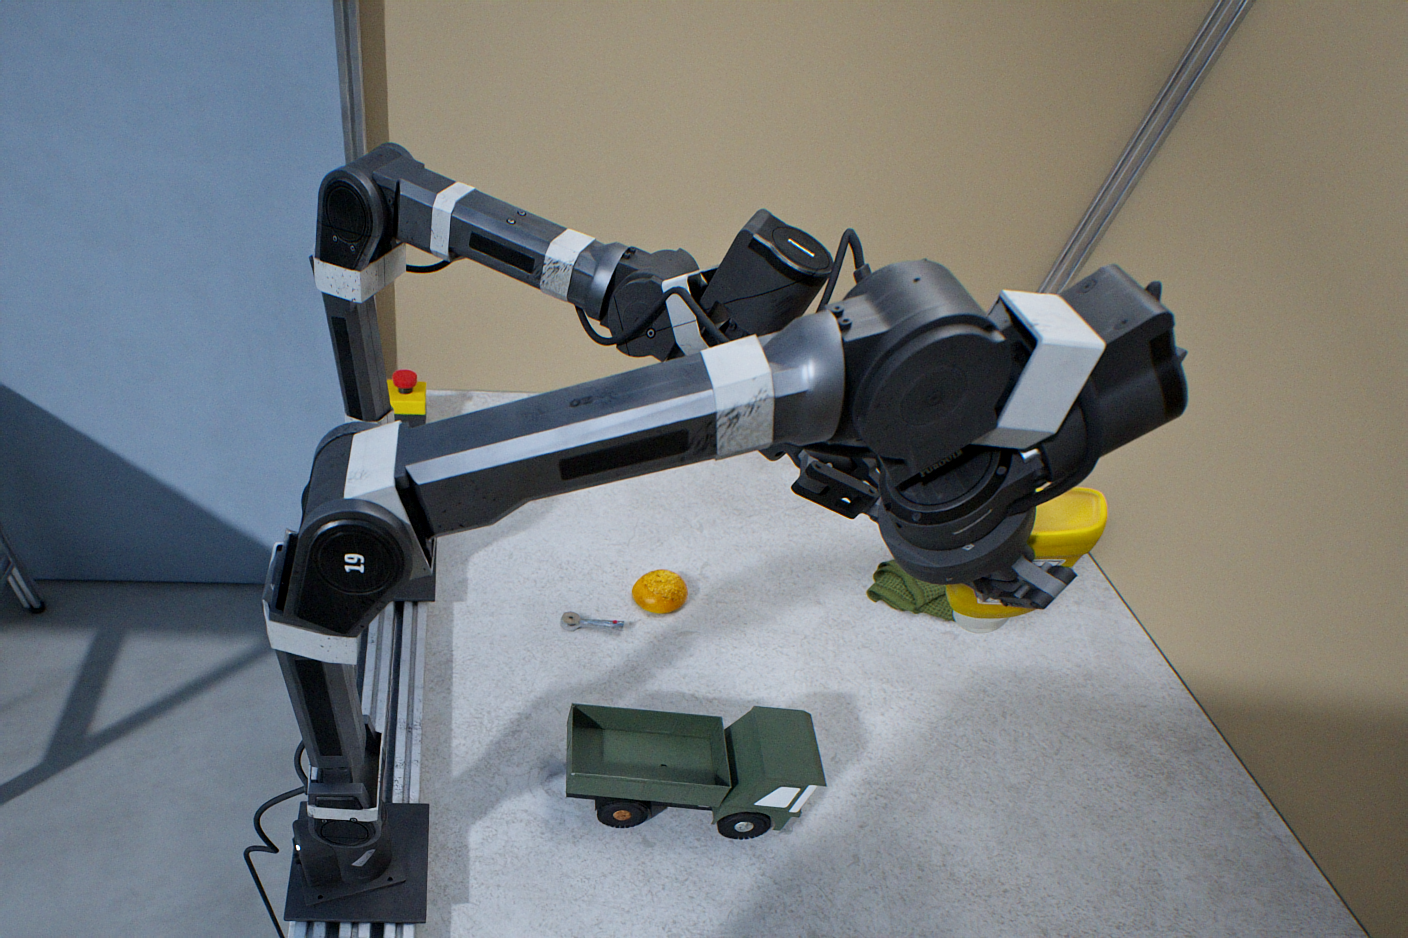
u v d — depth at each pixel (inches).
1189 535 38.00
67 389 72.49
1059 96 39.06
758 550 43.19
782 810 29.94
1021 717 36.53
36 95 54.42
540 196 42.76
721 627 39.49
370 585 15.71
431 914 29.74
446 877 30.68
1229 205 36.34
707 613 40.06
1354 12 31.44
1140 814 33.47
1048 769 34.76
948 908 30.55
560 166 41.59
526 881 30.69
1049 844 32.44
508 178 42.06
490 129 40.26
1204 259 37.50
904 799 33.56
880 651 38.82
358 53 36.92
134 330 67.98
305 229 61.44
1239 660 35.51
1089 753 35.37
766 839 32.16
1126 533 41.51
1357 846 30.82
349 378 30.76
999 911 30.54
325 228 25.79
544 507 44.90
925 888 31.04
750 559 42.71
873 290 13.02
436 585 40.70
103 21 51.21
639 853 31.59
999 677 38.01
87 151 57.14
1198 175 37.88
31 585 86.75
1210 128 37.32
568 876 30.87
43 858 70.73
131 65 53.08
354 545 14.85
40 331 68.03
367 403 31.44
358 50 36.84
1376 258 30.54
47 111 55.17
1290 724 33.33
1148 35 37.13
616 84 38.72
